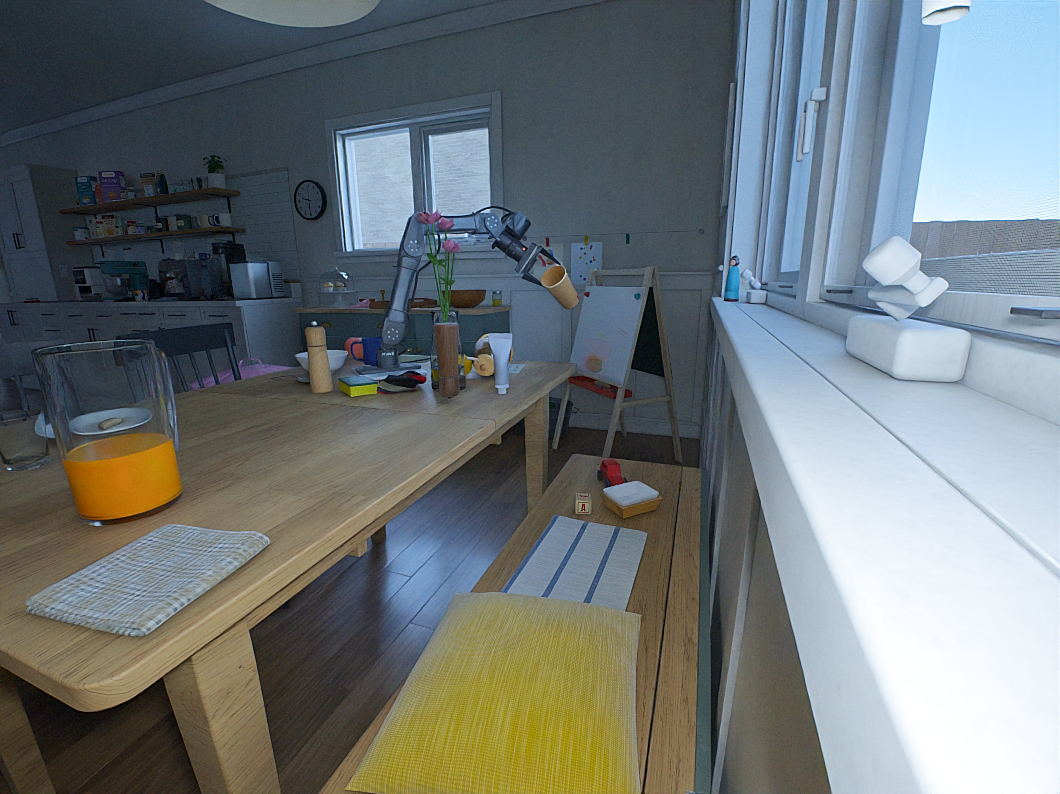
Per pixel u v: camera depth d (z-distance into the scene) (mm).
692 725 598
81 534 519
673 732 589
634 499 1123
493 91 2992
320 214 3636
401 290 1378
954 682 67
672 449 2885
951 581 89
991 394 232
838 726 85
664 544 1019
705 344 2916
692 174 2721
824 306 572
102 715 1108
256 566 461
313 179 3614
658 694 646
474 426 905
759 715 383
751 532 493
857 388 251
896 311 297
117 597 397
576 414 3326
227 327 1737
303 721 1105
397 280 1371
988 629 77
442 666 581
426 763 489
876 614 82
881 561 97
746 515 509
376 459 742
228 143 3814
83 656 345
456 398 1123
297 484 652
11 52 3118
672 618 794
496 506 2184
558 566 936
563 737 492
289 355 3847
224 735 492
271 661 1286
